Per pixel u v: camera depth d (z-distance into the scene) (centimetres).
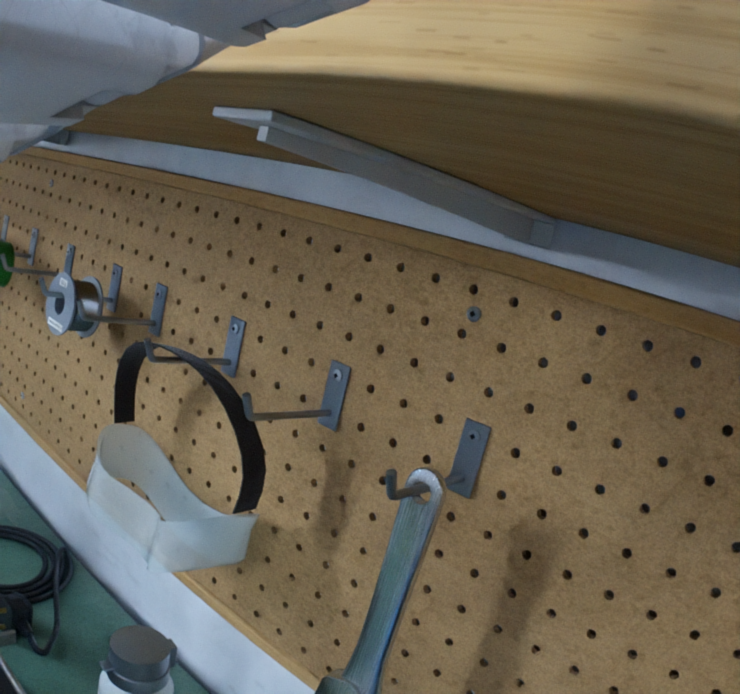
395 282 39.1
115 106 25.4
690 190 12.2
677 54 7.2
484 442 35.3
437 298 37.3
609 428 31.1
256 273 46.4
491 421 35.2
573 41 8.0
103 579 64.6
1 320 76.7
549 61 8.3
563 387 32.6
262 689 49.4
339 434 41.9
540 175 17.4
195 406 51.0
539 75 8.4
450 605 36.8
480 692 35.4
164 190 53.5
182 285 51.9
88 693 46.6
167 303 53.2
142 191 55.7
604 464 31.2
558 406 32.8
